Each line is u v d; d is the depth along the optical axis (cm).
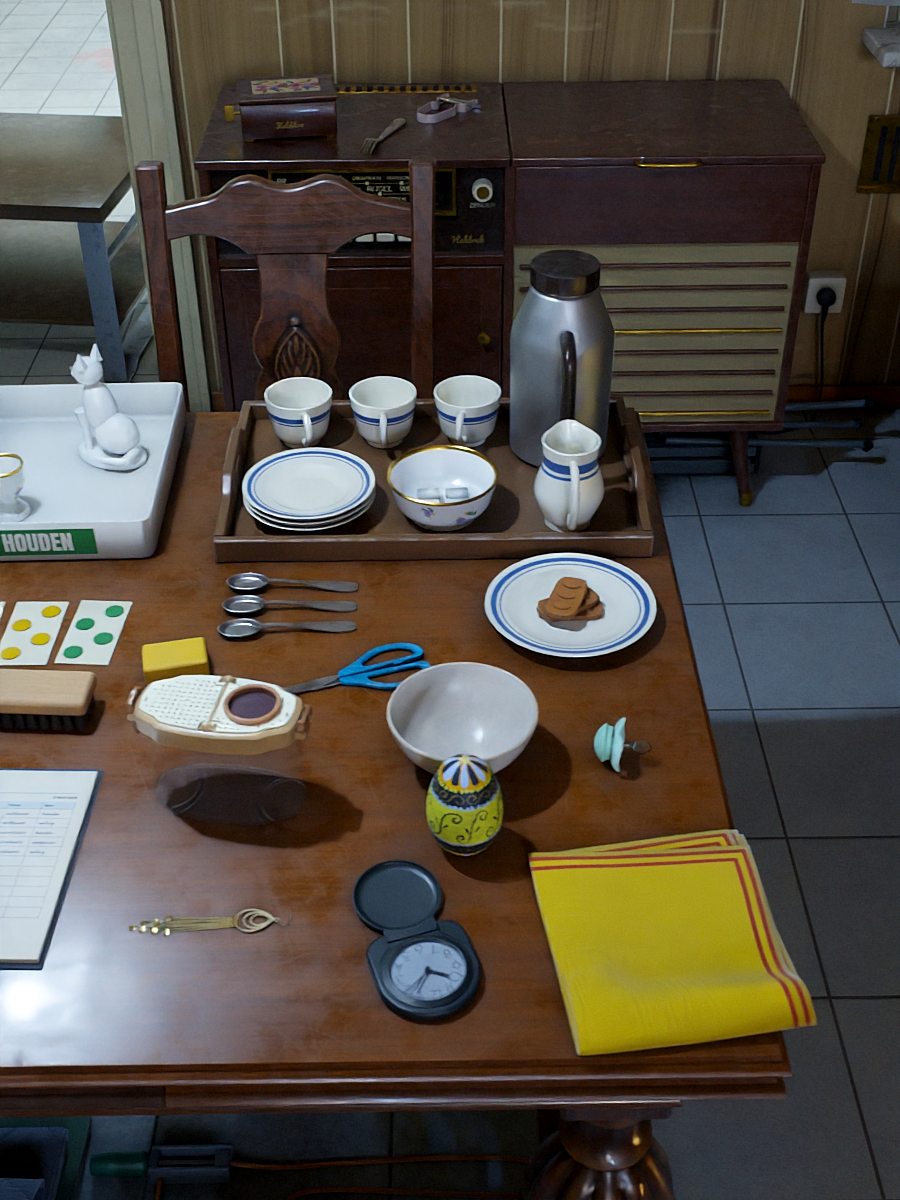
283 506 152.9
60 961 109.1
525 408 160.3
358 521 155.7
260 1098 103.6
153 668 133.7
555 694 133.7
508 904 113.4
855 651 261.1
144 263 332.5
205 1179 177.5
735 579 279.1
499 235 262.1
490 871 116.2
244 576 147.9
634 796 122.9
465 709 128.6
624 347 274.9
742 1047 102.7
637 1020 102.3
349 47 282.5
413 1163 180.1
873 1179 178.0
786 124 263.9
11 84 528.1
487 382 168.4
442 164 251.2
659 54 284.2
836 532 291.8
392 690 134.2
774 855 221.3
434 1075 102.1
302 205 194.7
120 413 164.2
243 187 193.4
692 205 256.9
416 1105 114.3
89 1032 103.9
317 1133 183.5
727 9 279.3
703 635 265.1
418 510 150.8
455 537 149.5
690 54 284.3
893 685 253.5
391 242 262.6
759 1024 102.5
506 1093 103.7
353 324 269.8
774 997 102.9
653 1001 103.3
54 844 117.8
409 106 273.0
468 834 113.5
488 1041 103.2
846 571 281.0
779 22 280.9
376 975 106.7
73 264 360.0
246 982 107.4
